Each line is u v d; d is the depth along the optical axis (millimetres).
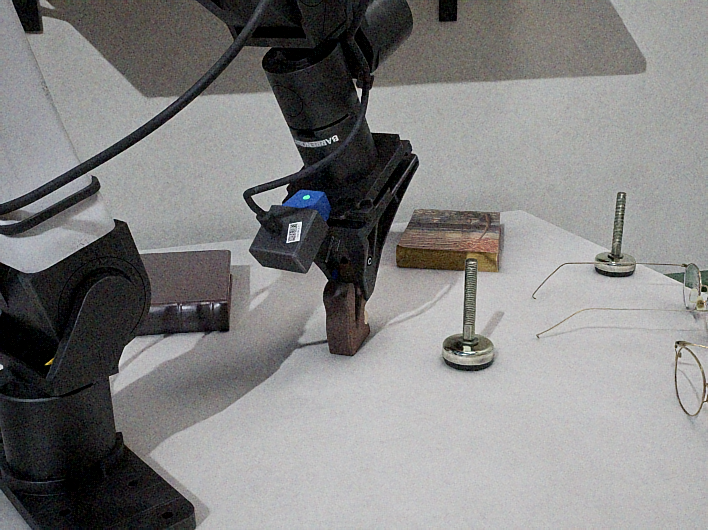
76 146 894
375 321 694
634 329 669
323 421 529
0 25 367
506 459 481
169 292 692
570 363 608
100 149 903
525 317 698
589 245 901
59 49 858
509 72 1041
